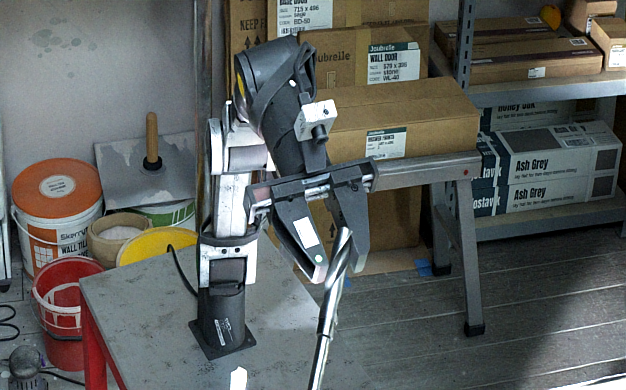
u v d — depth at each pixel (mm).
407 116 2560
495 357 2735
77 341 2775
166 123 3247
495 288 2963
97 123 3228
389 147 2565
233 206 1515
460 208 2649
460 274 3030
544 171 3014
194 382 1619
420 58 2933
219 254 1586
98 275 1848
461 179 2617
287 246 1031
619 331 2759
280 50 1115
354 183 1046
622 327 2770
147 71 3167
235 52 2958
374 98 2641
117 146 3198
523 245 3113
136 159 3133
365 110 2596
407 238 3128
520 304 2897
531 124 3139
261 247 1878
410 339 2827
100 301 1792
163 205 2984
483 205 3044
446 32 3012
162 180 3035
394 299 2966
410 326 2869
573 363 2681
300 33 2892
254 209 1036
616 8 3190
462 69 2789
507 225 3028
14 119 3200
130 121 3234
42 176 3146
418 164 2559
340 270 999
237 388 1269
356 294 2998
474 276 2733
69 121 3217
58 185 3098
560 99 2857
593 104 3130
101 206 3085
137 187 3015
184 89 3202
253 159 1362
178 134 3229
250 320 1724
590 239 3106
